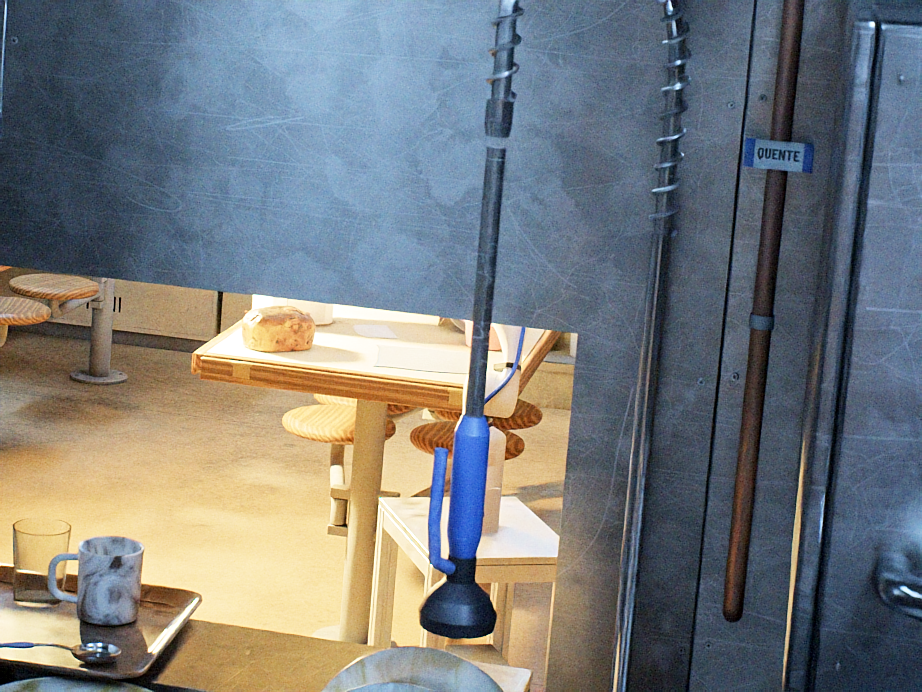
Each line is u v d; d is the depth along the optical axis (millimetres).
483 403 1988
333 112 2337
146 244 2400
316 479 6663
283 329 5016
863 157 1492
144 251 2402
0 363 7864
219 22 2352
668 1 2139
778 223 2205
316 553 5935
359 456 5154
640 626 2328
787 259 2247
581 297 2299
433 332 5378
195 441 6997
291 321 5024
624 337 2294
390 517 4491
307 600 5544
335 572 5785
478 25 2290
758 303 2218
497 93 1944
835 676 1535
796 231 2242
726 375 2275
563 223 2294
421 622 2008
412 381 4848
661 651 2326
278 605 5490
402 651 2130
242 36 2348
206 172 2375
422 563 4268
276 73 2345
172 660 2452
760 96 2232
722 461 2287
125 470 6603
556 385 7799
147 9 2368
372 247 2345
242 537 6027
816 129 2225
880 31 1478
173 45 2366
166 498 6344
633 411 2302
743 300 2262
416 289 2340
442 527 4400
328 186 2348
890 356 1500
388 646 4593
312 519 6245
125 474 6560
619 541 2322
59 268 2427
